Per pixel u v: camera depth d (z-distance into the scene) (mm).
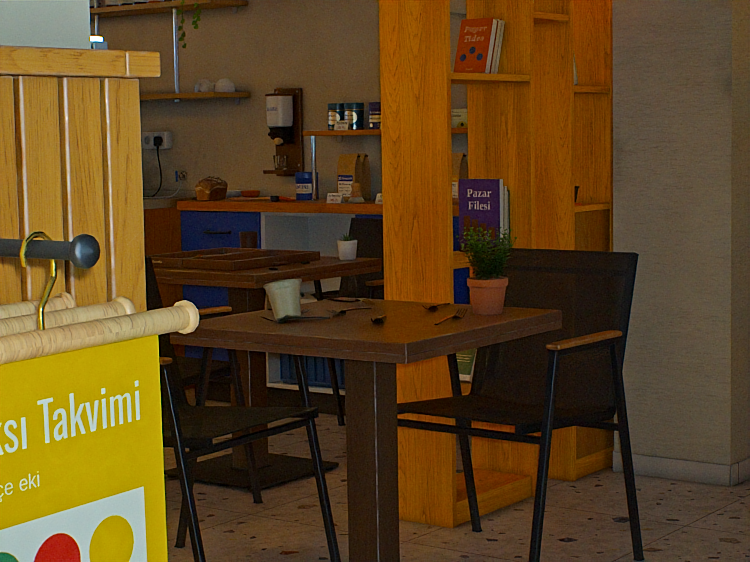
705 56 5061
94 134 1287
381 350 3316
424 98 4589
